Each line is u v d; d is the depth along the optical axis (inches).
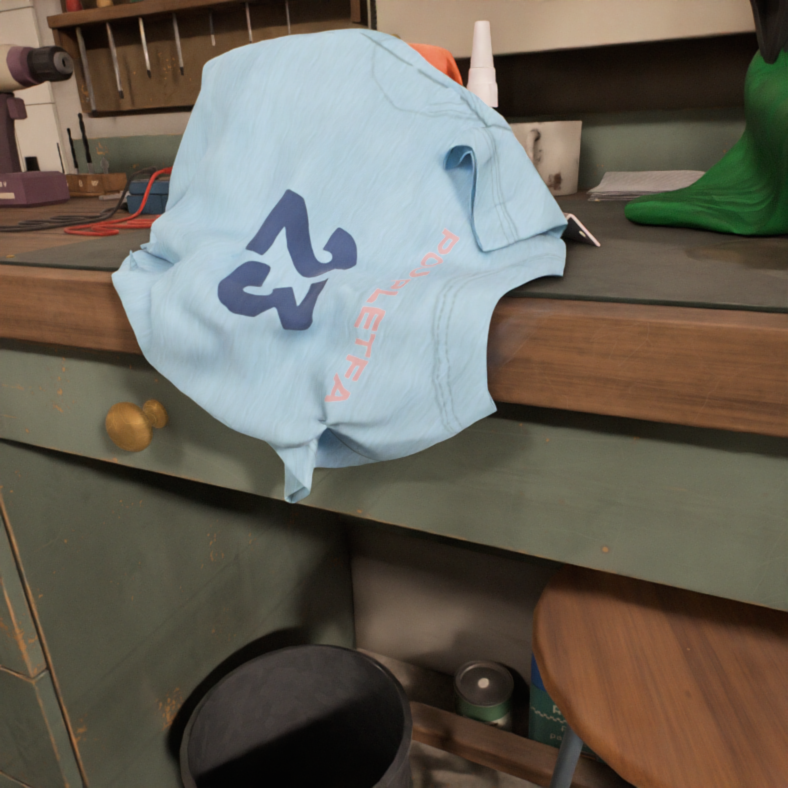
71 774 28.41
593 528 13.32
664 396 10.83
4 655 26.37
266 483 16.78
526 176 14.10
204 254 12.44
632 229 18.88
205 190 13.98
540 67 32.78
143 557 30.58
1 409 20.51
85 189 41.67
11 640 25.66
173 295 12.32
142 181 29.39
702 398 10.58
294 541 42.43
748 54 29.11
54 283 16.03
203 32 39.15
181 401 17.03
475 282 11.70
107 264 16.75
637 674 19.06
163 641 32.49
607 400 11.25
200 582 34.48
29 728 27.78
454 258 13.73
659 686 18.62
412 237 13.38
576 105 32.70
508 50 27.99
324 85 13.11
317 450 14.54
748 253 14.63
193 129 15.27
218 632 36.39
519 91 33.57
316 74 13.19
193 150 15.30
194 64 40.16
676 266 13.75
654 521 12.72
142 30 39.58
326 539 46.25
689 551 12.63
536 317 11.27
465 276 12.08
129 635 30.38
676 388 10.70
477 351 11.42
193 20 39.15
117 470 28.56
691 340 10.34
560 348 11.28
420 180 13.53
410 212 13.26
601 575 23.30
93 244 20.32
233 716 34.87
